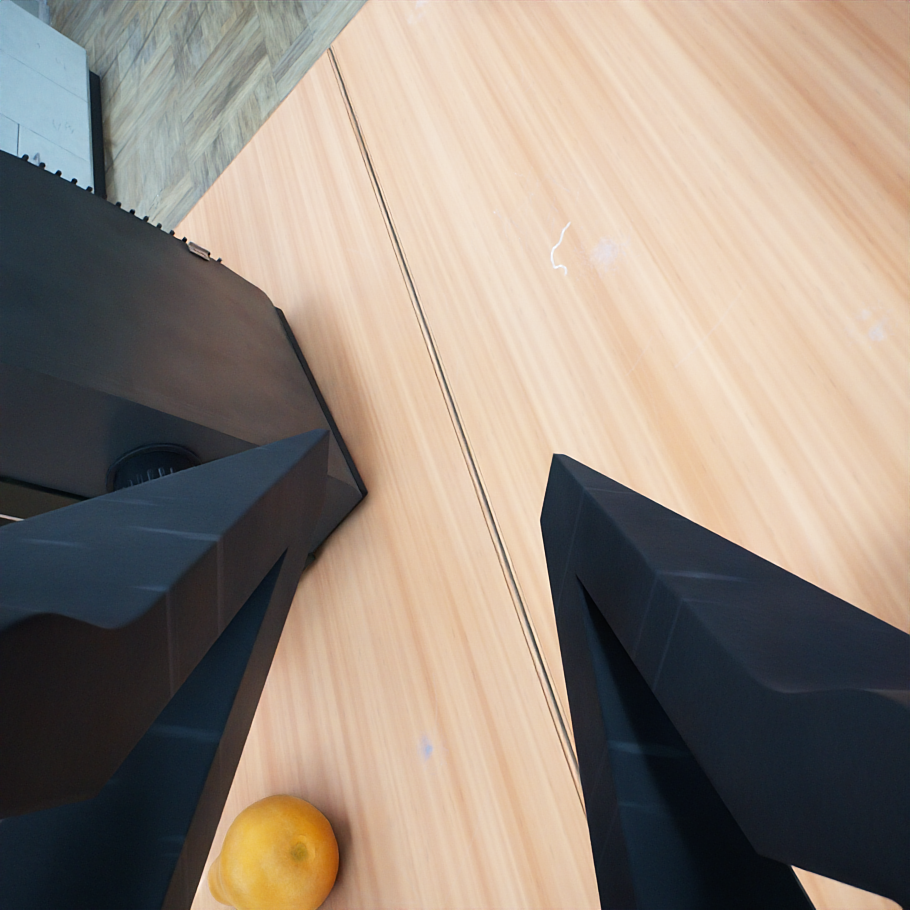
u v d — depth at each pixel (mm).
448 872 440
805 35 435
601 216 494
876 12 412
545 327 500
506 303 527
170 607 57
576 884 391
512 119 572
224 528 68
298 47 2522
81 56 3575
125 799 71
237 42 2833
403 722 489
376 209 651
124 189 3154
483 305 541
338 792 508
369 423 585
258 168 801
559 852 401
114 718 51
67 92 3339
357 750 507
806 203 408
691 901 70
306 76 787
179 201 2791
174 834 69
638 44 513
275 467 86
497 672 454
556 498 102
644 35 512
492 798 434
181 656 61
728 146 448
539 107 557
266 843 454
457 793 450
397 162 649
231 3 2960
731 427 402
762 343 404
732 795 55
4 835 68
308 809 477
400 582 522
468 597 482
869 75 405
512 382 505
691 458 412
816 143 414
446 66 641
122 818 70
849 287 383
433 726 473
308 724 542
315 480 100
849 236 389
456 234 578
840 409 370
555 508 102
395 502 545
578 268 495
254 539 76
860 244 385
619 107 509
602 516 85
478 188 576
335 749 520
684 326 435
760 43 453
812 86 424
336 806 506
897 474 347
